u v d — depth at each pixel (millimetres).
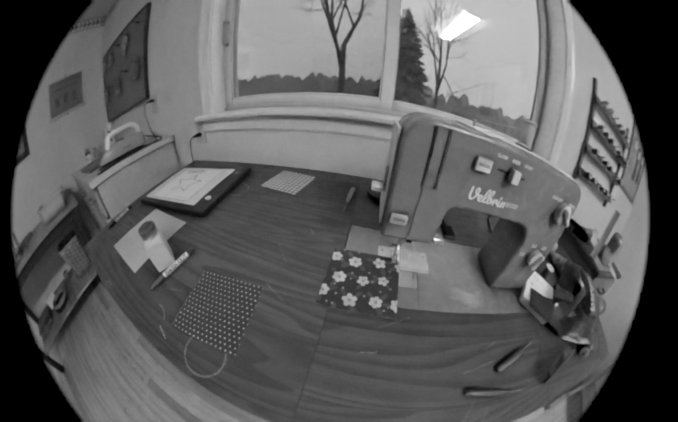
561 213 151
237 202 491
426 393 162
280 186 568
